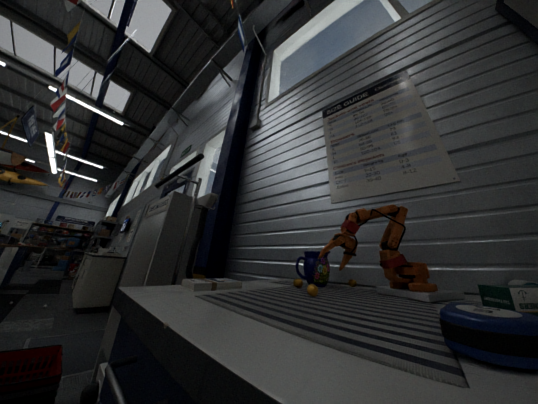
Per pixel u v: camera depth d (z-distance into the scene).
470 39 0.690
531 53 0.522
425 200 0.611
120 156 8.976
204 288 0.394
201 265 1.099
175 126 4.393
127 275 1.348
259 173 1.314
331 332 0.179
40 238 6.600
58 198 7.429
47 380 0.654
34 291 3.076
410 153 0.691
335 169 0.895
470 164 0.559
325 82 1.208
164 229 1.122
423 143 0.672
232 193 1.435
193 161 0.612
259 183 1.270
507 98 0.544
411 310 0.282
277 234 0.994
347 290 0.505
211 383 0.117
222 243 1.278
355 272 0.675
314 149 1.048
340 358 0.133
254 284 0.564
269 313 0.239
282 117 1.390
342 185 0.838
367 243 0.689
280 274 0.888
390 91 0.847
